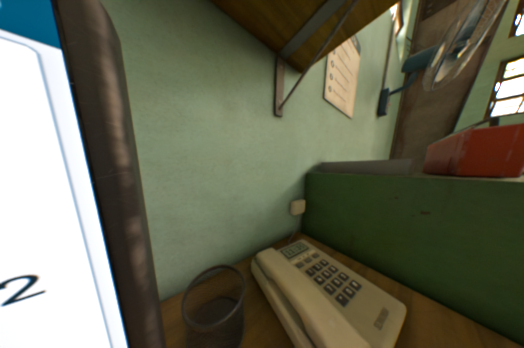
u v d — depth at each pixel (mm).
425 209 225
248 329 174
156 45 167
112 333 57
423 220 228
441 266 216
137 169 63
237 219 287
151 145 178
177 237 215
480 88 2406
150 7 159
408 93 1427
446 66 667
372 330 152
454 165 243
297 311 157
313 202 409
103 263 52
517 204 164
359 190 303
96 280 52
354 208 315
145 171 178
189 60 191
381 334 148
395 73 1081
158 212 194
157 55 169
